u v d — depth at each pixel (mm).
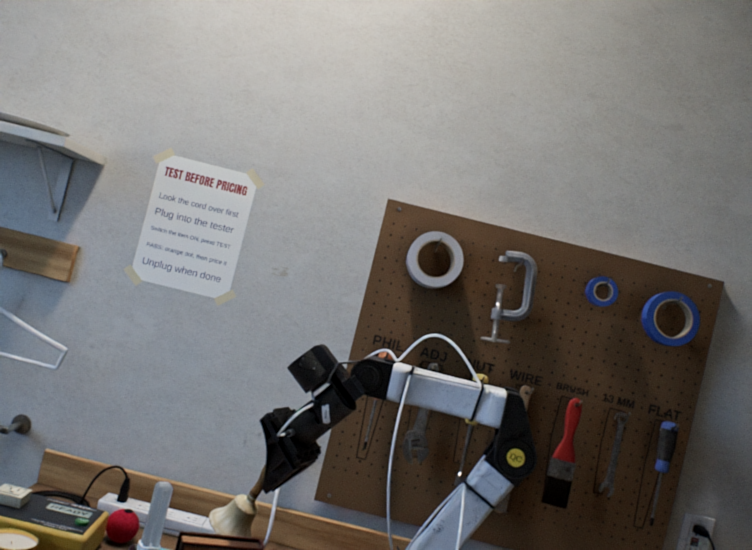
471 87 1555
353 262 1539
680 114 1559
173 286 1531
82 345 1526
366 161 1547
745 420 1538
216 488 1520
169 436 1522
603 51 1561
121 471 1481
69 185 1537
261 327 1532
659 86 1560
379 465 1502
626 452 1509
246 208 1539
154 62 1548
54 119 1541
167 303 1531
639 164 1554
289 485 1522
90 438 1520
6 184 1536
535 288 1518
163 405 1524
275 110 1548
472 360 1511
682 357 1517
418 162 1548
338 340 1533
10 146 1538
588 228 1548
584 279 1520
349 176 1545
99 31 1549
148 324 1529
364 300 1513
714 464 1534
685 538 1524
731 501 1532
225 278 1533
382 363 1100
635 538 1503
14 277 1529
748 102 1562
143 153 1541
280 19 1555
